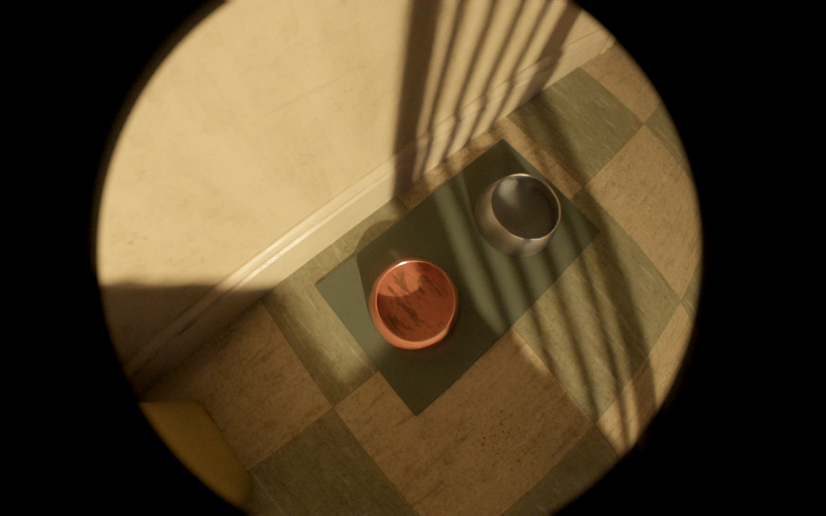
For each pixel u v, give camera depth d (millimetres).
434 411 387
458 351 407
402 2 201
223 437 372
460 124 436
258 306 434
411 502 350
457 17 253
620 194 484
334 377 403
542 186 448
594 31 494
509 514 339
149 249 223
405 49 249
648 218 469
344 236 466
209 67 149
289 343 417
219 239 285
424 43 257
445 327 374
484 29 294
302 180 306
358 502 350
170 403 330
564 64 513
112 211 166
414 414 383
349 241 463
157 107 143
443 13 237
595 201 480
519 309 424
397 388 394
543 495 345
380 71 253
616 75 582
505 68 403
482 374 401
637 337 409
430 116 380
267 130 222
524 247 423
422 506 348
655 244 454
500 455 367
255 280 383
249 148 223
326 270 450
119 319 248
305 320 427
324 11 170
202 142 188
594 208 476
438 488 355
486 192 452
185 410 340
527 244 416
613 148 515
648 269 441
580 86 564
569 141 518
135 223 192
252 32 150
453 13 245
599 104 549
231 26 138
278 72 187
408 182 478
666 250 451
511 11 292
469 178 490
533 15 325
